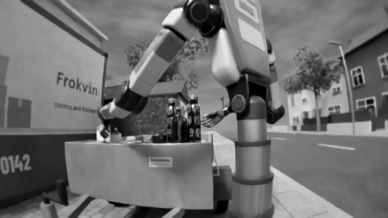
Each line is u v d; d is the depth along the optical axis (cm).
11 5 68.2
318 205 109.7
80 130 219.7
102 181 77.1
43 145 143.8
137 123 298.8
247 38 45.6
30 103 125.6
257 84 47.5
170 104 94.3
